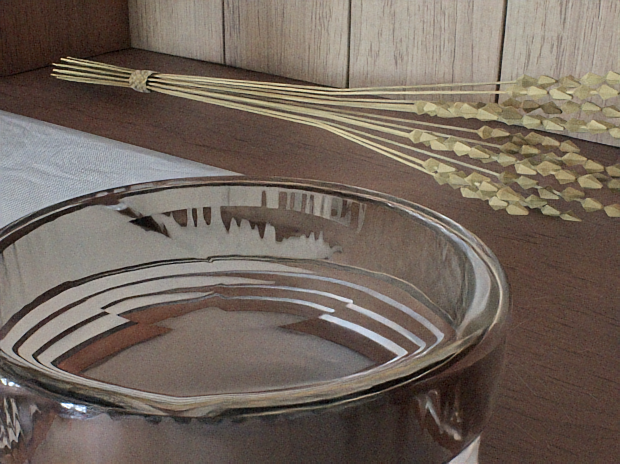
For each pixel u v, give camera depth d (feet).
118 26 2.482
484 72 1.944
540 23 1.826
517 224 1.498
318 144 1.834
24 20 2.258
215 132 1.895
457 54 1.964
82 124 1.939
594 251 1.411
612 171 1.414
